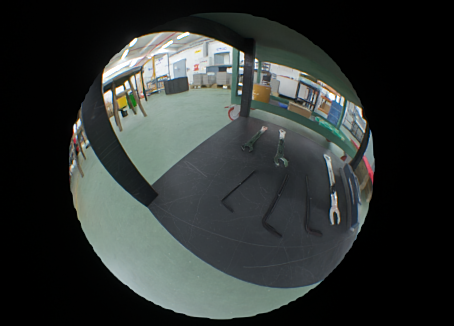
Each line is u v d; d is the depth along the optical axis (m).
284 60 0.319
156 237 0.185
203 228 0.107
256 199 0.134
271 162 0.184
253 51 0.164
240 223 0.112
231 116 0.598
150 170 0.337
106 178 0.291
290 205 0.124
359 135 1.401
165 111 0.874
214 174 0.164
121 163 0.071
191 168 0.172
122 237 0.153
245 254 0.085
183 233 0.101
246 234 0.102
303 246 0.078
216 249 0.090
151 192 0.121
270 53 0.283
